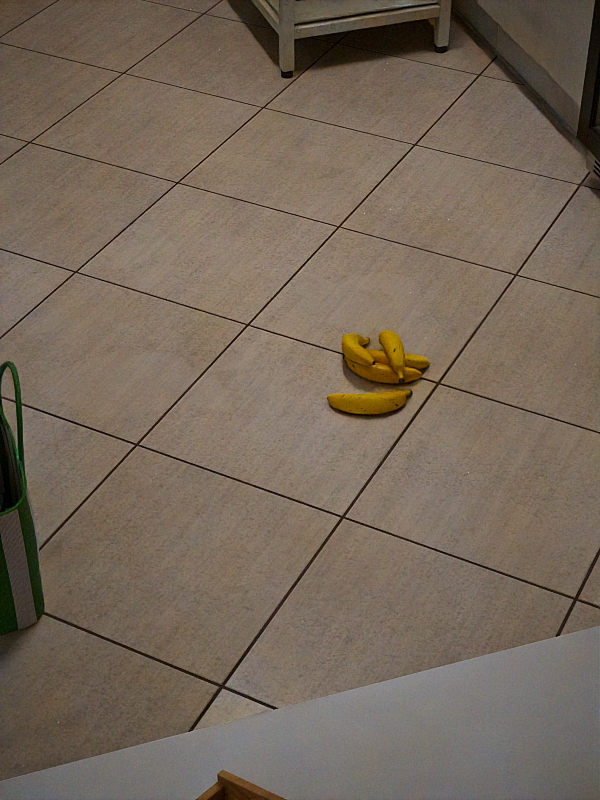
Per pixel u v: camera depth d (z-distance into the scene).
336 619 2.297
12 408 2.712
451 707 1.054
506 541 2.434
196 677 2.206
